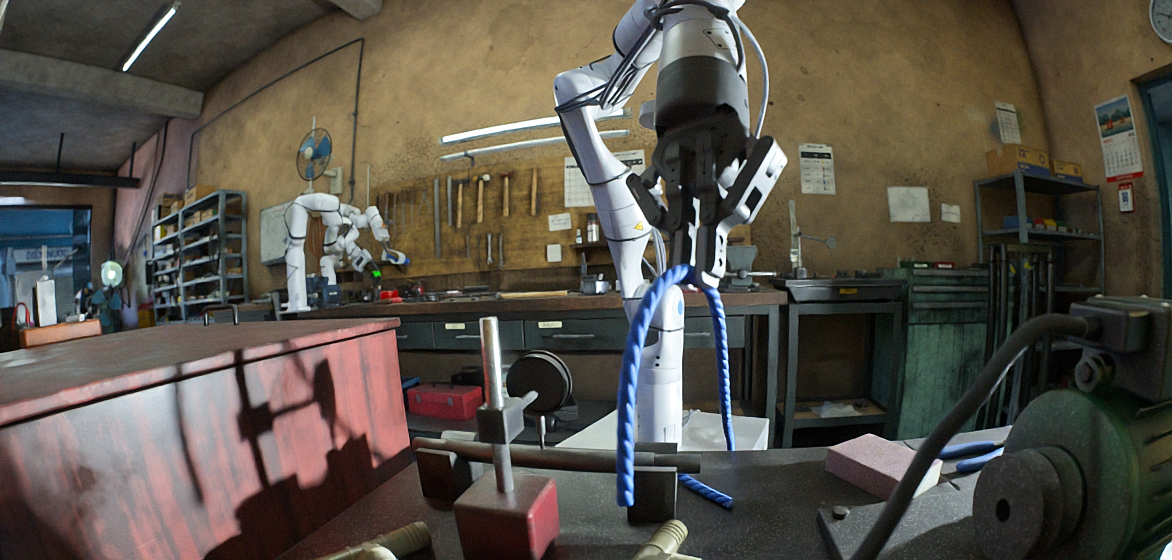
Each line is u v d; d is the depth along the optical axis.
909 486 0.136
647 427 0.823
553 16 2.314
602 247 2.392
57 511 0.098
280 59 2.849
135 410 0.177
